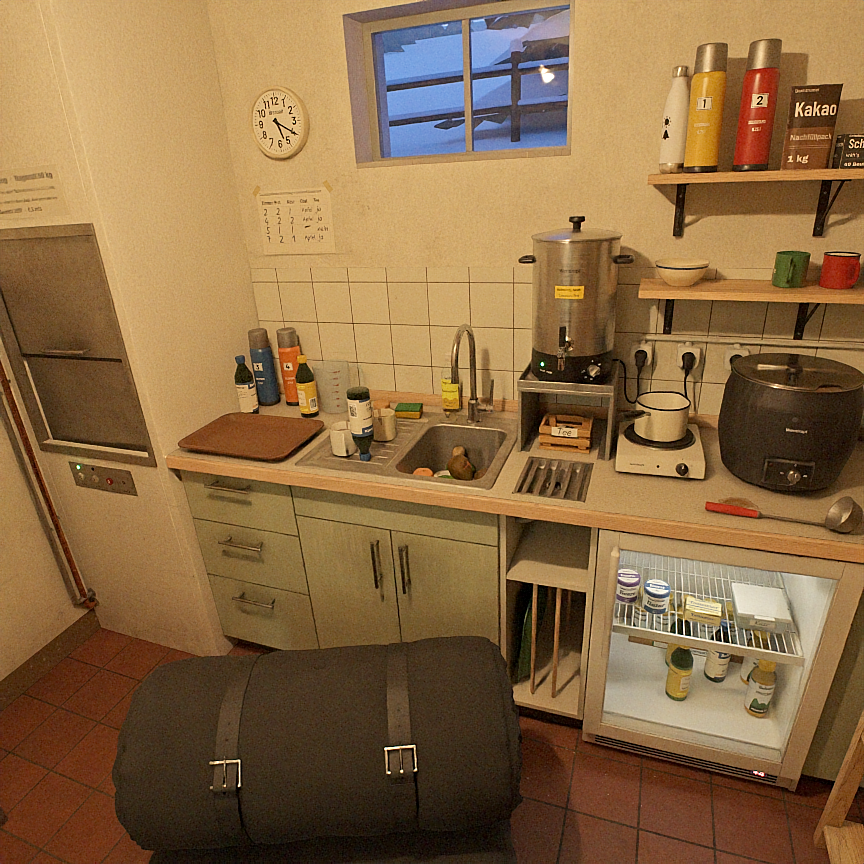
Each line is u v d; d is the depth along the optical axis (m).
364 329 2.136
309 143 1.933
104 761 1.866
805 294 1.438
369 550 1.799
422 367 2.119
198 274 1.954
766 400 1.384
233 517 1.949
